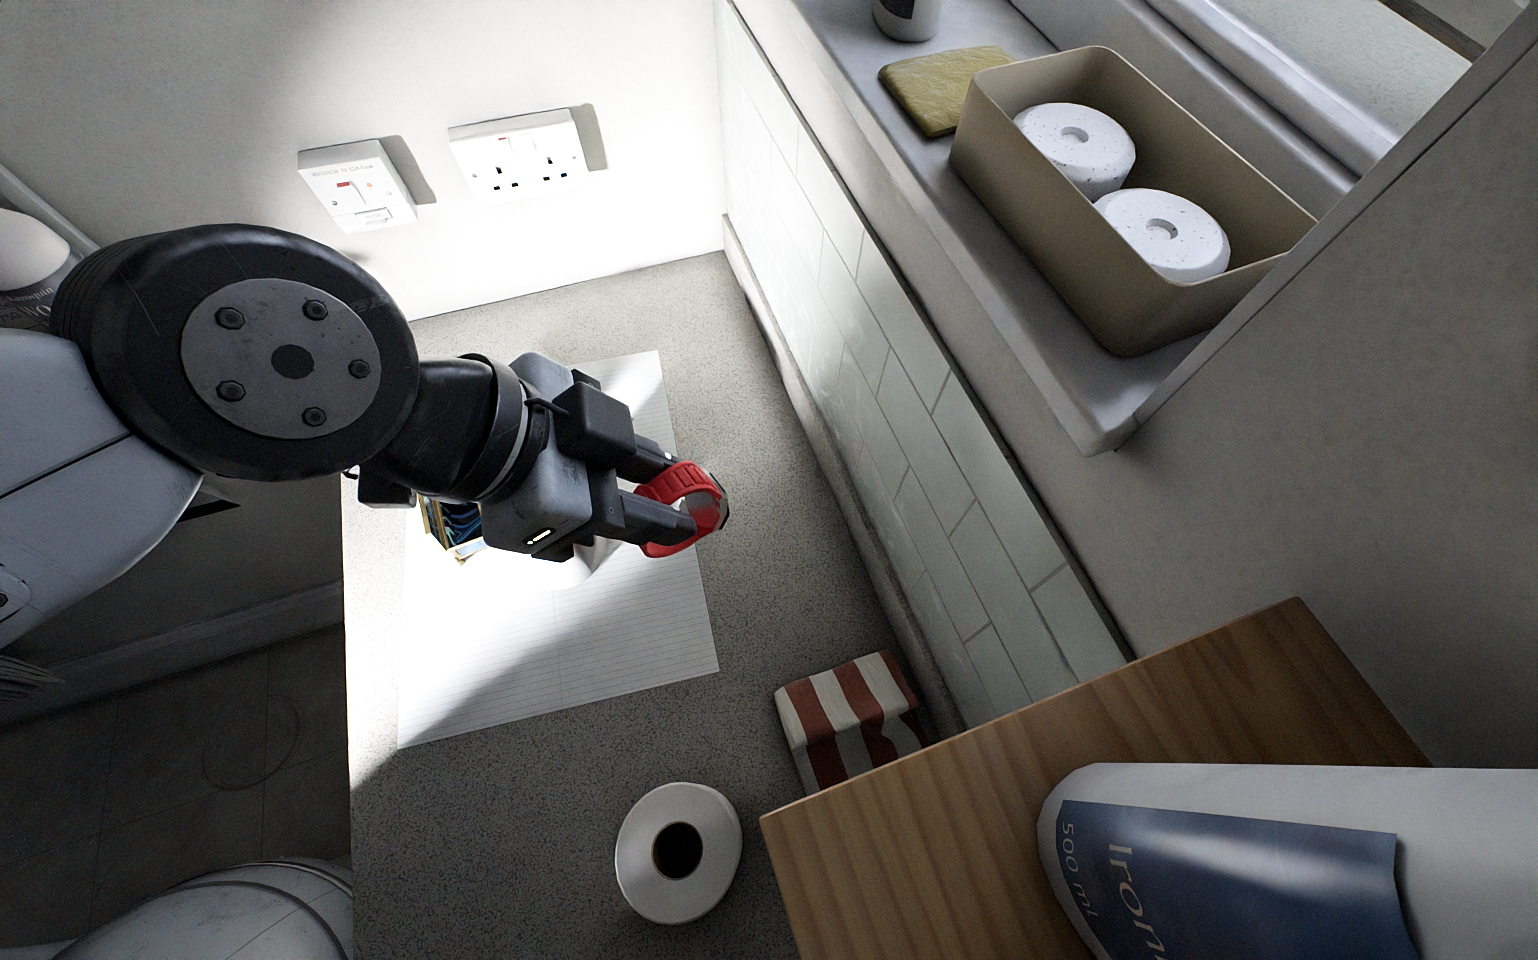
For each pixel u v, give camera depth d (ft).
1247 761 0.614
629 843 1.687
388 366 0.679
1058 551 1.171
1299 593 0.746
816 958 0.526
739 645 2.275
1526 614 0.549
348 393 0.649
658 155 2.675
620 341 2.930
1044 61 1.095
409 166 2.359
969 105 1.068
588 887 1.903
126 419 0.534
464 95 2.219
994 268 1.062
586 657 2.230
